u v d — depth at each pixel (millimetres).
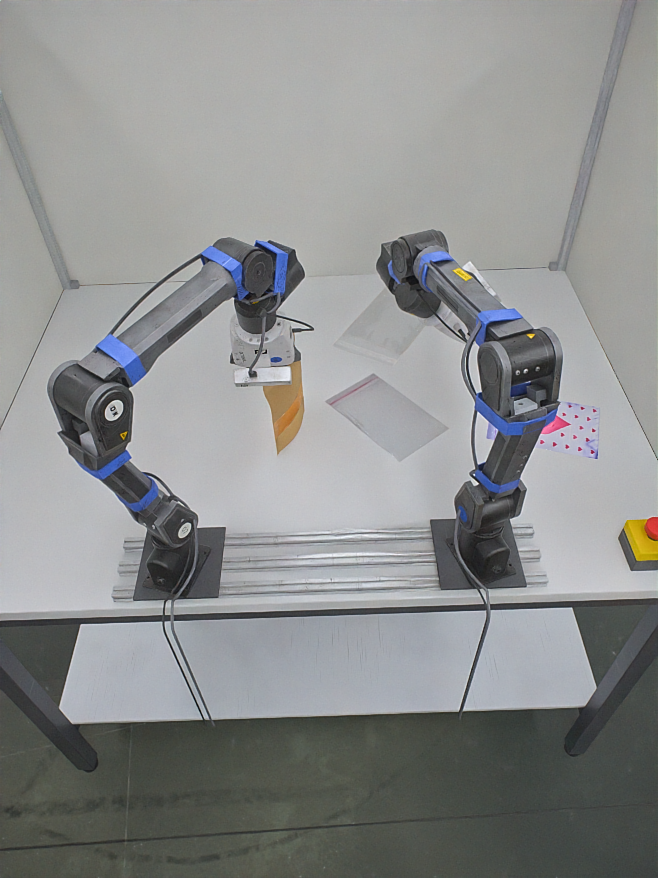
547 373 792
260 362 1037
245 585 1069
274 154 1491
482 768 1669
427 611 1116
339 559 1096
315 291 1677
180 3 1275
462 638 1665
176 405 1399
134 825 1604
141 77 1369
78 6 1275
